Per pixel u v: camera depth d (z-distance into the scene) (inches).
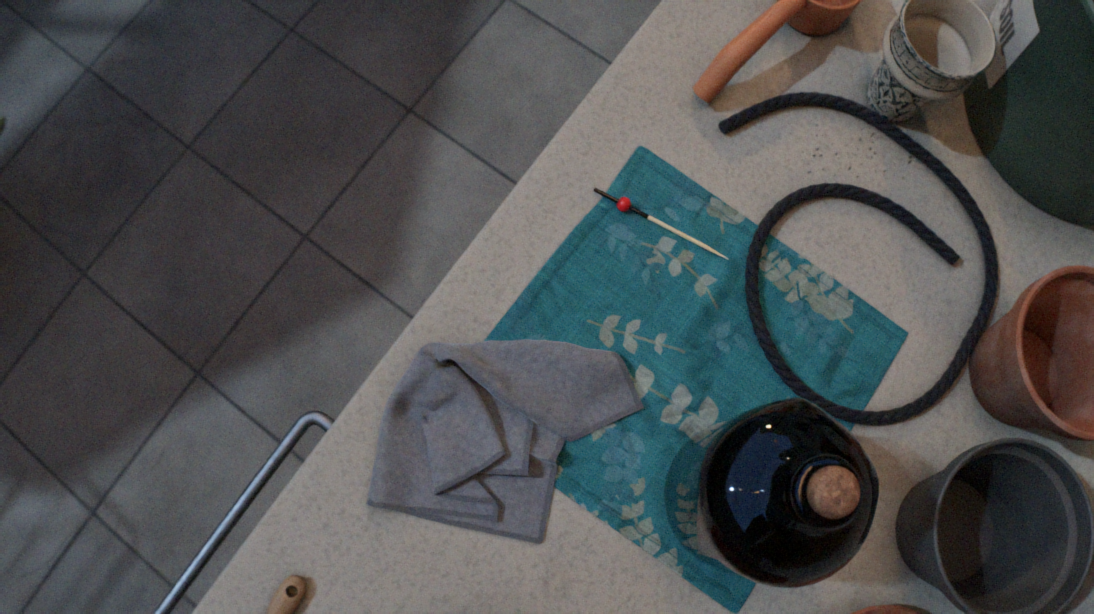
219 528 24.46
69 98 62.62
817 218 24.89
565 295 24.15
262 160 61.41
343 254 59.69
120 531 54.60
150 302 58.62
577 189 24.99
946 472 19.49
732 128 25.29
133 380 57.20
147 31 64.13
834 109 25.81
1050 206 24.51
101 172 61.07
